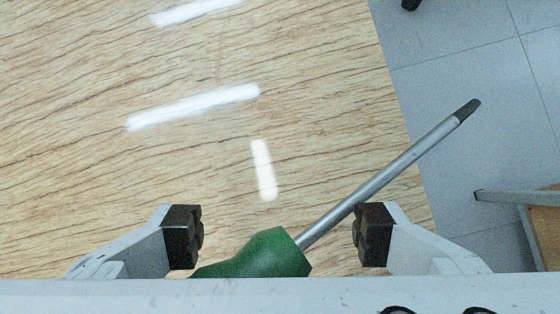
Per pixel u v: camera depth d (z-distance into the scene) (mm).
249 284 63
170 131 324
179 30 333
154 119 327
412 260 93
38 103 342
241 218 308
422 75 1042
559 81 996
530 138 990
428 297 59
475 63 1028
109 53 339
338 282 63
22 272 326
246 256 102
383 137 301
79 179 329
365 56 310
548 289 60
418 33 1056
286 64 318
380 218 100
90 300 58
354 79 309
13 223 332
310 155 307
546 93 997
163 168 321
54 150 335
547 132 986
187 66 328
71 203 328
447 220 993
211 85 324
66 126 336
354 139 304
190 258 102
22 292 60
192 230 102
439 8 1057
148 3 340
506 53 1021
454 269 76
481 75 1023
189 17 333
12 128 343
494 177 990
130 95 332
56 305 57
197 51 329
